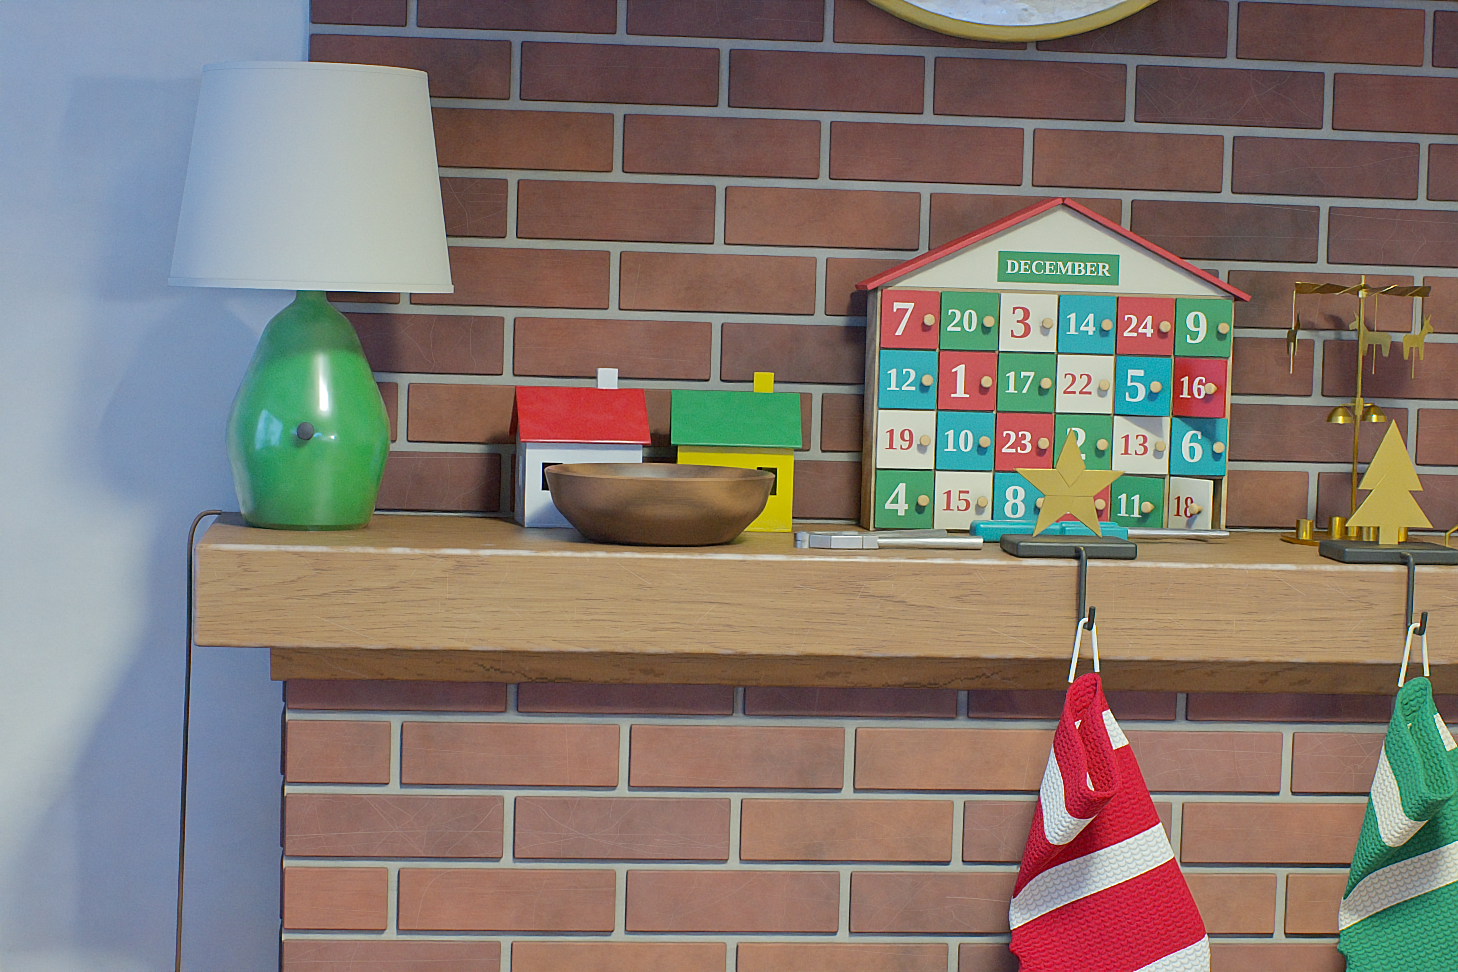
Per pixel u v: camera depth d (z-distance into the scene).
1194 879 2.732
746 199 2.925
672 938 2.689
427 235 2.693
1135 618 2.648
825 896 2.697
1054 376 2.891
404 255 2.664
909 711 2.693
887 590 2.623
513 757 2.657
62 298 2.875
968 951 2.715
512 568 2.586
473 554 2.582
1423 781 2.573
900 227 2.944
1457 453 3.021
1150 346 2.899
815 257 2.939
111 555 2.898
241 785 2.927
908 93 2.936
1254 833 2.735
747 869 2.692
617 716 2.669
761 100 2.921
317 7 2.868
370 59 2.877
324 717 2.641
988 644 2.636
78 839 2.914
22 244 2.868
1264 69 2.976
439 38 2.883
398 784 2.653
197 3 2.869
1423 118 2.993
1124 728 2.720
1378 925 2.668
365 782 2.646
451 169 2.897
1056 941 2.635
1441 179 3.000
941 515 2.888
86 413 2.886
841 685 2.681
